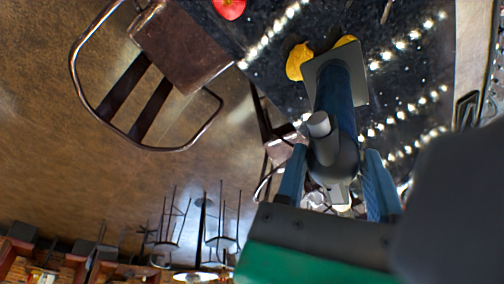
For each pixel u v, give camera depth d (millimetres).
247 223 4028
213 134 2051
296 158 125
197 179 2647
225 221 3839
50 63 1298
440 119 626
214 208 3360
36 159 2032
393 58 447
